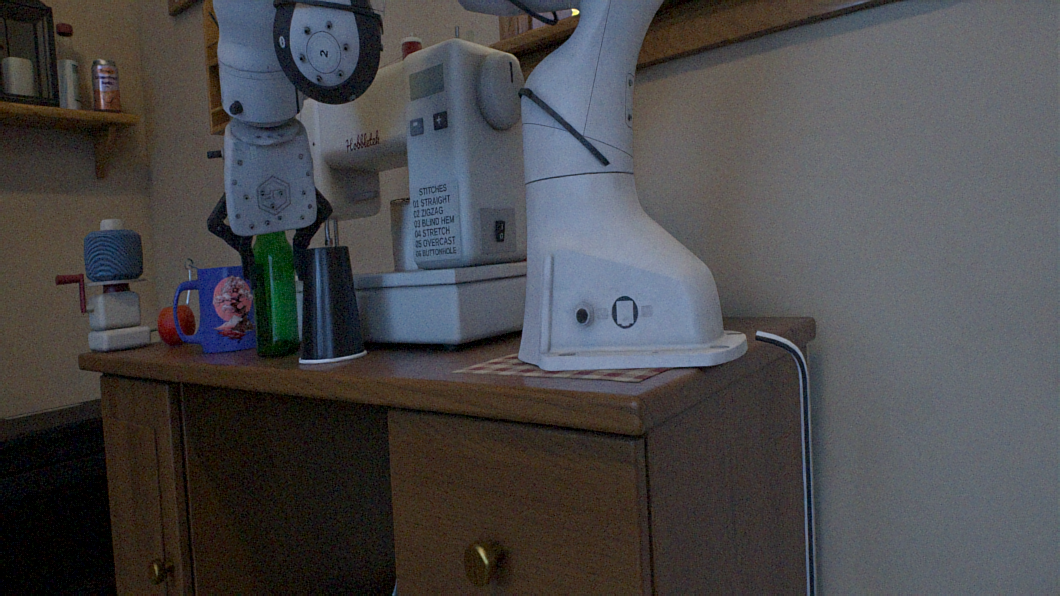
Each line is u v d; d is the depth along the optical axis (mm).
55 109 1715
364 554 1241
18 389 1774
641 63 968
